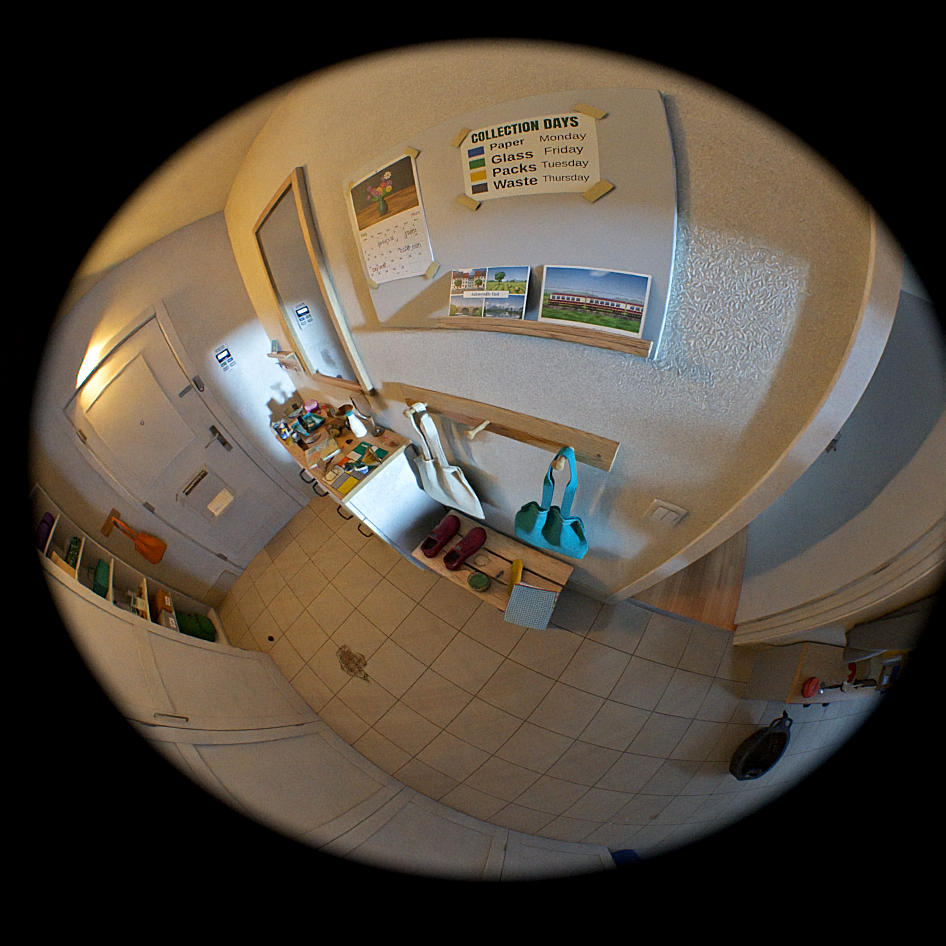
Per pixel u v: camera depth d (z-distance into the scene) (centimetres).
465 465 90.2
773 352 19.9
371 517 93.6
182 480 91.9
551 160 14.8
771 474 29.6
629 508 60.0
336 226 36.5
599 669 97.2
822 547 53.9
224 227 45.1
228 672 52.0
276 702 59.5
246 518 144.0
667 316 26.7
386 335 60.4
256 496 149.0
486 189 21.7
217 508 112.7
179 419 82.4
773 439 27.2
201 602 100.3
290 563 153.0
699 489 43.4
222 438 114.3
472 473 91.8
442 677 101.4
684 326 26.2
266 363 125.2
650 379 35.2
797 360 17.8
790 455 25.3
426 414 70.8
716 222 12.9
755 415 27.4
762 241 10.8
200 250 42.8
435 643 116.4
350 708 81.3
